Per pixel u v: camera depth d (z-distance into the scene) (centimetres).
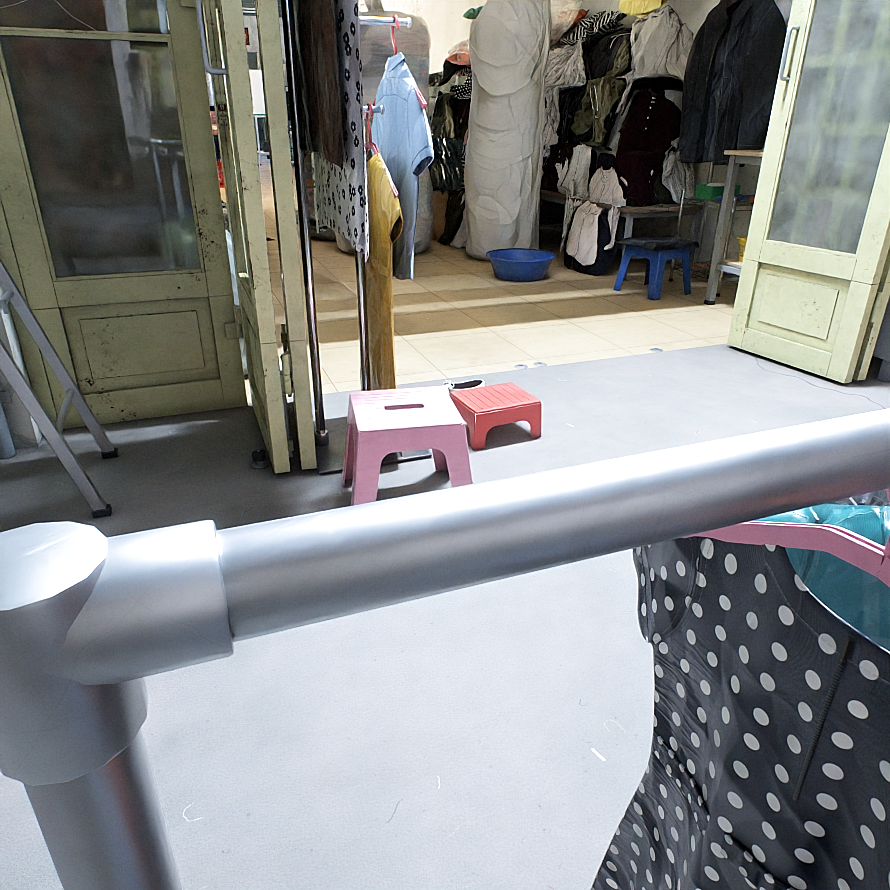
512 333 296.1
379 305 173.2
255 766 97.5
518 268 384.1
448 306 338.0
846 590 43.2
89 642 16.6
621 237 393.0
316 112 152.1
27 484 171.6
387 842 87.4
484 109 407.7
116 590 16.9
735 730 41.3
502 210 423.5
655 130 385.7
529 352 272.1
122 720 18.4
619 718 105.8
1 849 86.2
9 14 201.1
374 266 172.6
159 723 104.3
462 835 88.3
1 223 175.7
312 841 87.5
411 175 158.7
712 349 277.4
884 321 239.0
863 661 33.1
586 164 422.9
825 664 34.9
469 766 97.8
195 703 107.9
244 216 148.8
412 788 94.5
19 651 15.9
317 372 181.4
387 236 160.2
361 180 145.8
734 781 42.1
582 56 437.7
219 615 17.6
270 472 178.4
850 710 34.3
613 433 202.2
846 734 34.9
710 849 44.8
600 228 399.4
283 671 114.3
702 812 45.1
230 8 131.3
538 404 194.5
